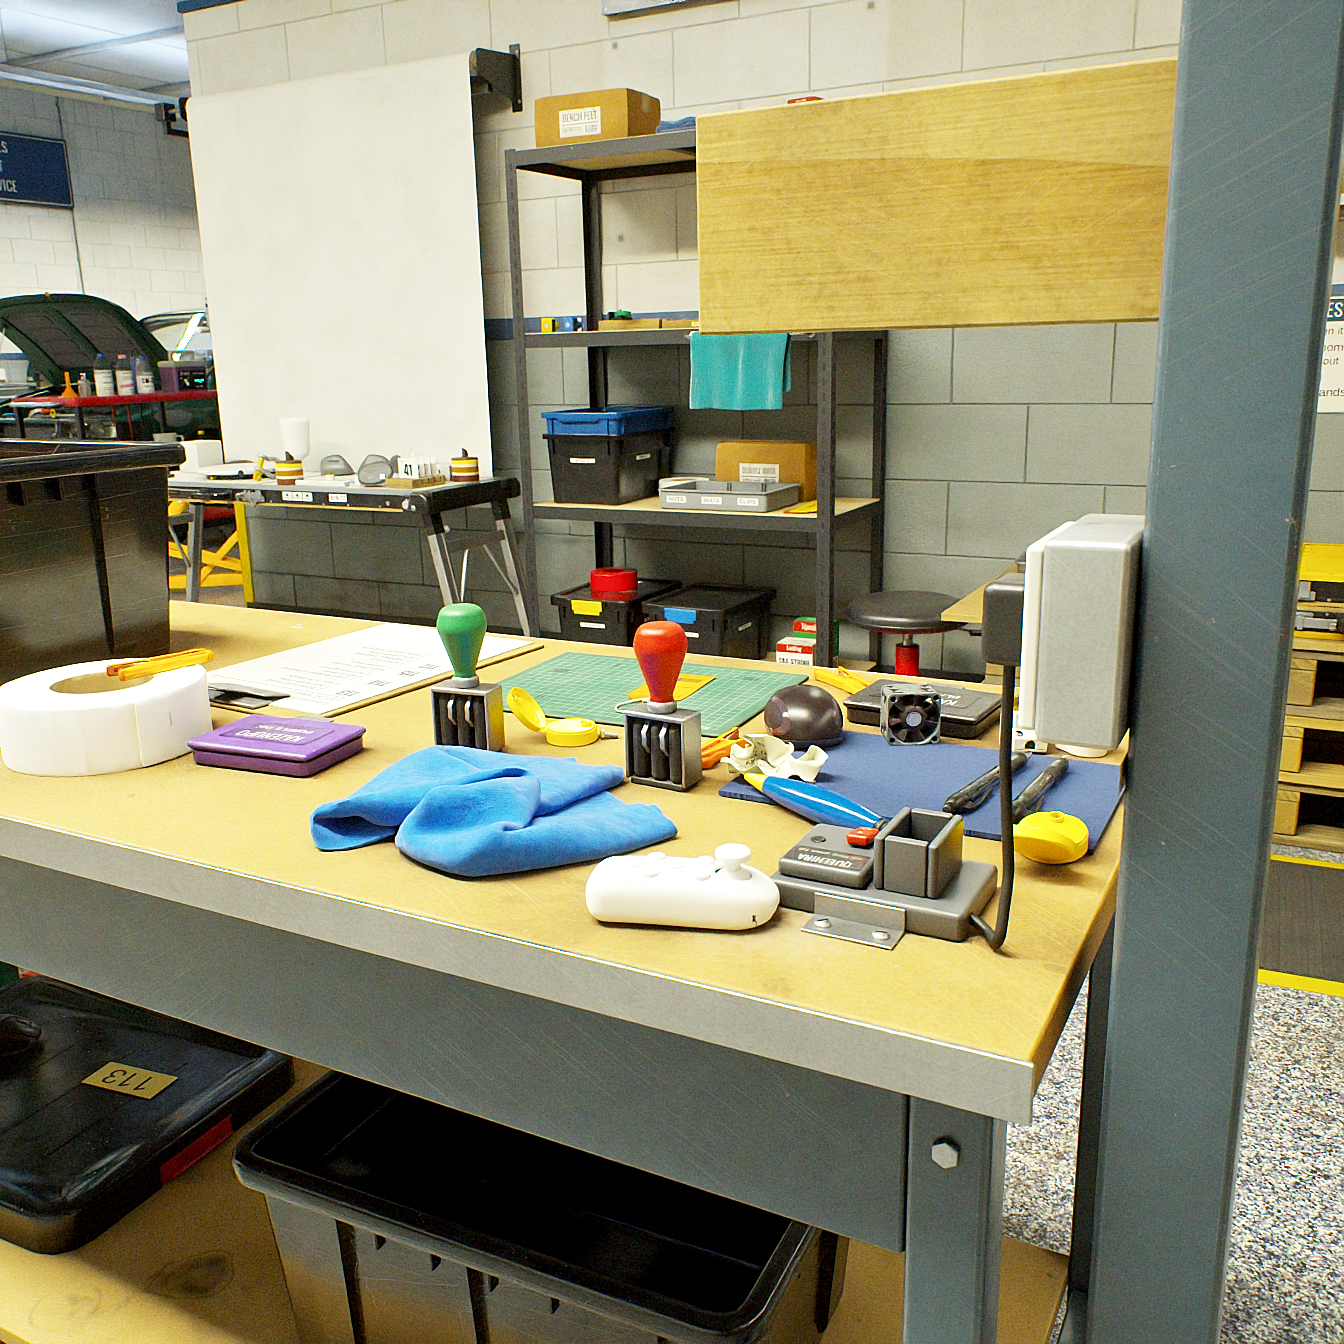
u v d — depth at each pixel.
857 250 0.622
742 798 0.852
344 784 0.905
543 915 0.686
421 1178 1.200
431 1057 0.746
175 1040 1.518
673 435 4.059
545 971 0.653
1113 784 0.851
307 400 4.489
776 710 0.951
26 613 1.141
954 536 3.694
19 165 11.616
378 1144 1.143
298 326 4.430
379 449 4.384
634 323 3.584
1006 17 3.306
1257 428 0.501
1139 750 0.553
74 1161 1.293
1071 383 3.440
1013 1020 0.568
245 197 4.409
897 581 3.811
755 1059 0.632
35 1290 1.162
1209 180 0.489
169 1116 1.365
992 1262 0.612
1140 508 3.430
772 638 4.059
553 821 0.750
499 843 0.723
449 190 4.002
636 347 4.049
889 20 3.447
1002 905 0.623
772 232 0.641
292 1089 1.471
